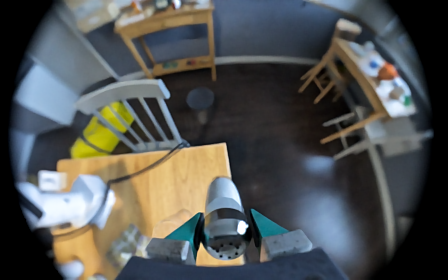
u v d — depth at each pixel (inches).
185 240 2.04
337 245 27.93
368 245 25.22
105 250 8.69
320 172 39.11
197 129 46.03
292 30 42.94
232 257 2.09
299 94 52.61
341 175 38.08
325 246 28.53
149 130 46.06
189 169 12.78
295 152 42.33
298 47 51.71
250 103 50.26
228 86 53.73
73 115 50.43
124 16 26.14
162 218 10.78
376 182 35.23
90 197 8.54
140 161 13.03
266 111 48.84
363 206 32.20
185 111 49.03
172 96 52.08
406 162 23.06
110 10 22.46
